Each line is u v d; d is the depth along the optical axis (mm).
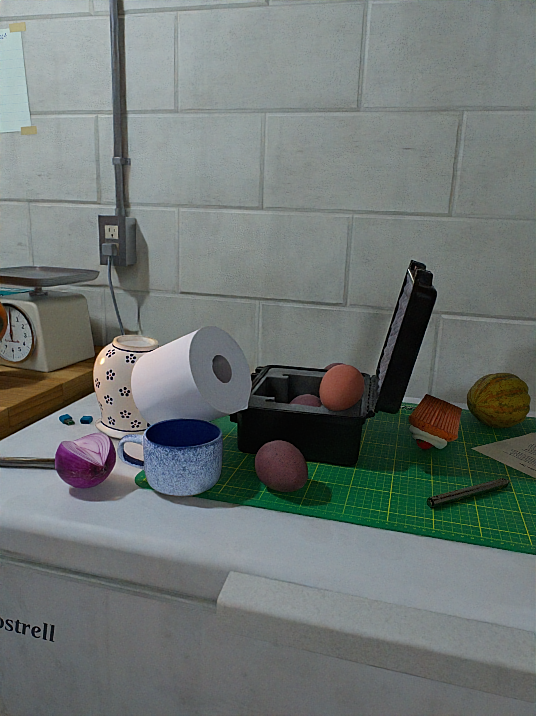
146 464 654
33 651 650
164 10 1174
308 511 632
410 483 709
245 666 575
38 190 1346
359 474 729
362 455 788
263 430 759
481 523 621
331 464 755
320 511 633
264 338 1285
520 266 1109
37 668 655
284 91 1148
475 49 1042
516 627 483
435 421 788
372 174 1141
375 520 619
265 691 576
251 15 1129
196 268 1288
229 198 1230
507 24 1020
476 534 598
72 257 1366
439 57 1060
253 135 1184
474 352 1171
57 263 1380
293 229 1209
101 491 665
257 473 670
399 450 810
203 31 1161
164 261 1305
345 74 1110
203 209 1254
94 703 644
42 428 848
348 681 546
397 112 1105
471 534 598
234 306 1286
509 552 573
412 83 1082
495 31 1027
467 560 557
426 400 809
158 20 1179
